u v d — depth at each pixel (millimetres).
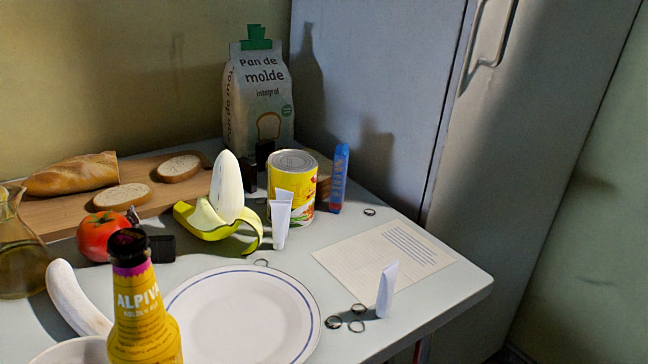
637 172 1013
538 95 835
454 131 723
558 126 945
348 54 848
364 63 820
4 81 725
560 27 774
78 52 769
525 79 782
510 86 763
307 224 732
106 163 737
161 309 346
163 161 840
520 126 847
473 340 1228
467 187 830
